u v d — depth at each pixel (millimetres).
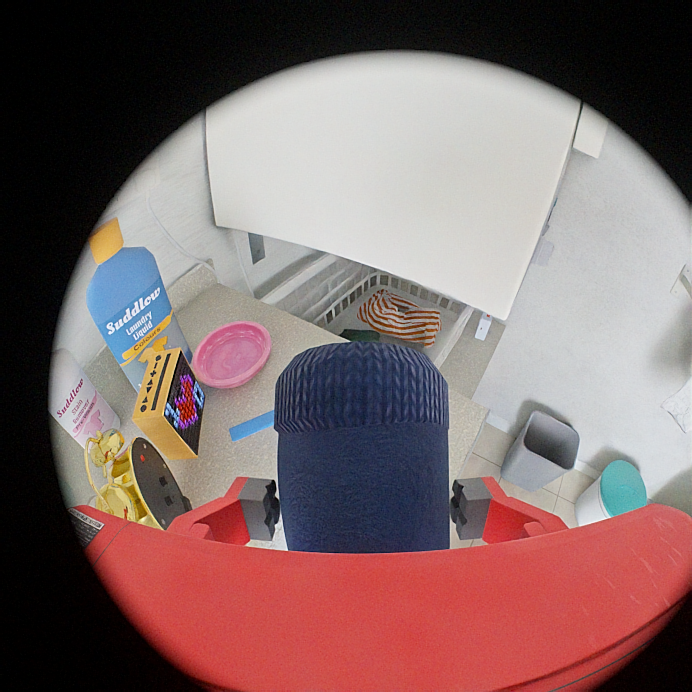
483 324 959
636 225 580
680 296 621
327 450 97
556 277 858
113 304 235
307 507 93
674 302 649
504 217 258
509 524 92
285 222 388
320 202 339
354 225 347
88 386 251
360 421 98
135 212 289
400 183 279
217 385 367
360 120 231
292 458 102
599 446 1232
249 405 386
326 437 99
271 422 337
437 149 232
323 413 98
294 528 95
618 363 926
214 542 58
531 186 220
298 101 225
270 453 352
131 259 233
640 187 488
